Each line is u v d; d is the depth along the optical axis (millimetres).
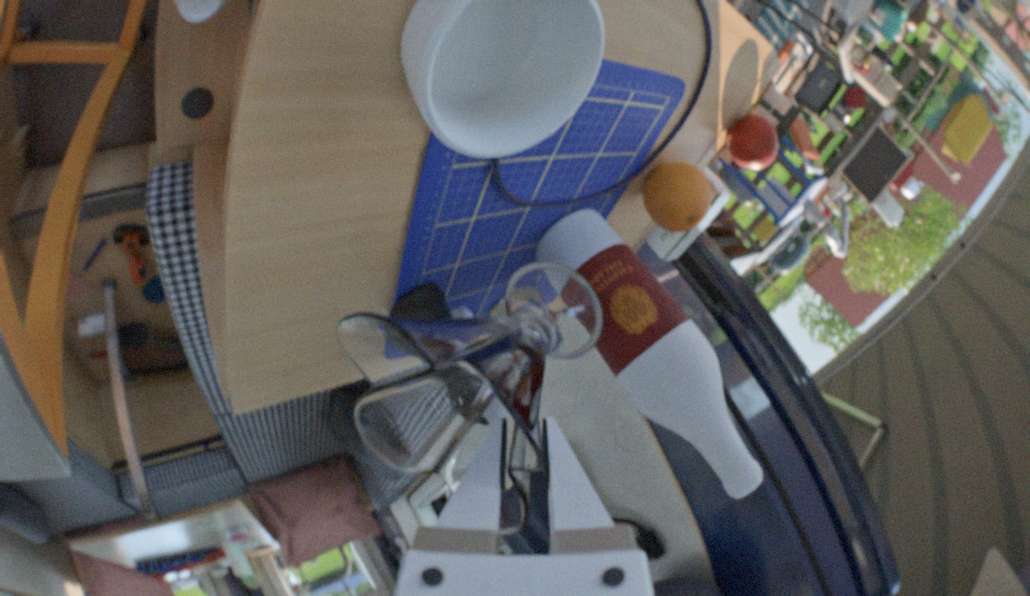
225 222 177
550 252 360
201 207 412
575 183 327
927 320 1433
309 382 352
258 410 949
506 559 96
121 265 806
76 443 680
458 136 170
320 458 1514
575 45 170
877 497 906
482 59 177
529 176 288
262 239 200
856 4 1815
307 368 331
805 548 372
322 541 1395
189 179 450
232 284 210
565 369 712
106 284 791
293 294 250
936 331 1264
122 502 869
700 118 349
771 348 578
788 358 578
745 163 392
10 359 99
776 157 2857
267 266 218
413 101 189
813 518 413
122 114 689
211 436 1178
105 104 374
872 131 2199
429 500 1392
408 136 206
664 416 303
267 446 1148
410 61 138
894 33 957
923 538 551
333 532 1430
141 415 1063
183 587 2542
